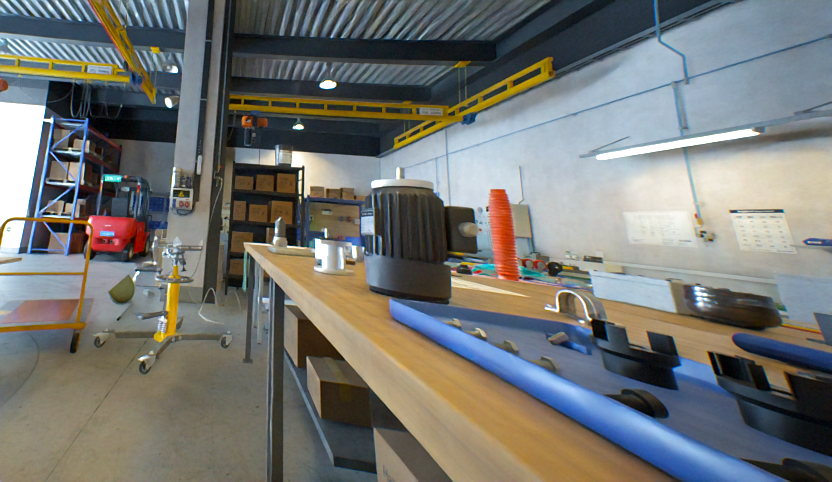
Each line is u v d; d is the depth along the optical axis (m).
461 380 0.266
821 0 4.267
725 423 0.272
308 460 1.629
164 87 9.821
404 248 0.615
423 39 7.709
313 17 7.114
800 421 0.262
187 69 5.049
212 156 4.805
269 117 13.009
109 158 12.285
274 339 1.272
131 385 2.165
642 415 0.201
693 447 0.186
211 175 4.755
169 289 2.898
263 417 1.922
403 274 0.602
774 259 4.326
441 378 0.264
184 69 5.049
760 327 0.910
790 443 0.263
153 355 2.352
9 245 9.265
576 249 5.978
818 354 0.537
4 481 1.432
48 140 9.828
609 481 0.180
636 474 0.192
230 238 5.309
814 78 4.220
